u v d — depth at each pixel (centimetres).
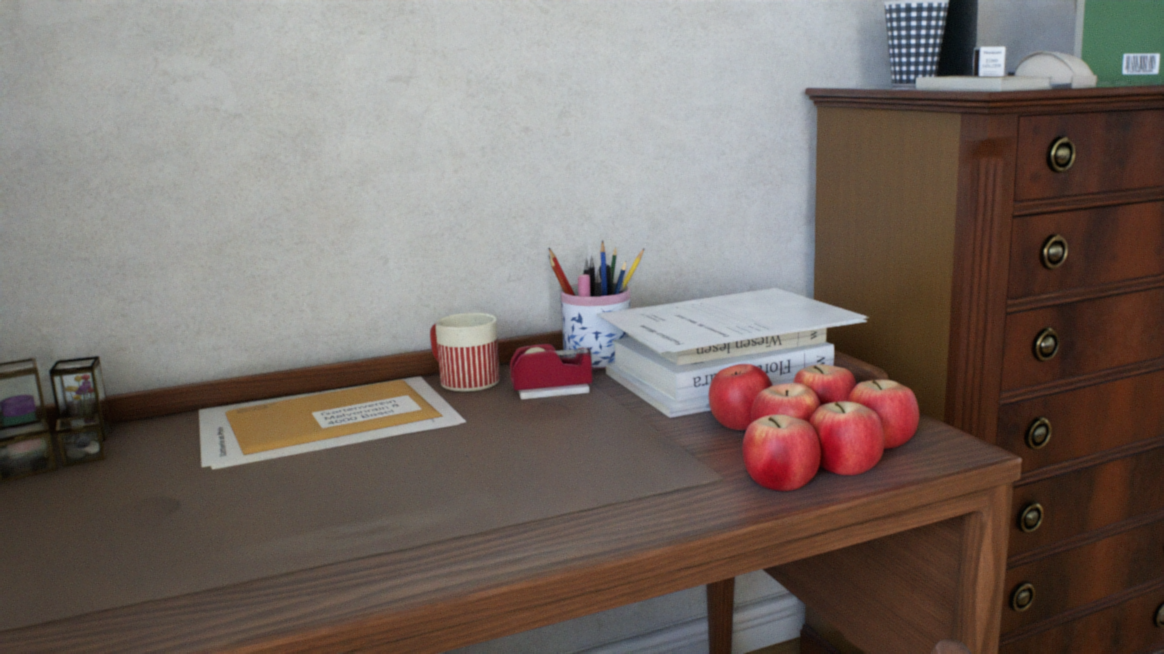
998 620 108.3
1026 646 153.4
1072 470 148.1
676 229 161.2
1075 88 128.1
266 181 134.3
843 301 160.6
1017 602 149.2
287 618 78.0
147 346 132.9
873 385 109.0
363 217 140.7
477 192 146.6
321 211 138.2
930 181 138.0
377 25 135.5
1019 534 146.6
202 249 133.0
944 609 114.6
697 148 159.4
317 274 139.9
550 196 151.3
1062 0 183.2
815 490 98.0
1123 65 145.2
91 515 97.2
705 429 115.4
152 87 126.0
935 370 142.3
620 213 156.6
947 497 100.0
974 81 130.3
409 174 142.0
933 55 147.2
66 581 84.1
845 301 160.1
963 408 139.4
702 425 116.7
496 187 147.6
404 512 96.0
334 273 140.9
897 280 147.5
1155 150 140.1
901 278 146.6
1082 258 138.8
